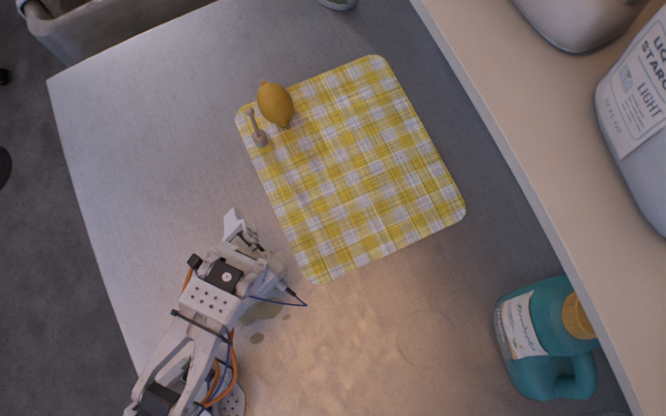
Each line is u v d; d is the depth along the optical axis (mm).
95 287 1657
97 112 834
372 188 798
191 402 501
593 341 549
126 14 970
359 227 783
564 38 356
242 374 731
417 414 717
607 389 721
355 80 843
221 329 514
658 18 260
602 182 351
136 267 769
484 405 719
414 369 733
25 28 1917
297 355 738
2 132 1800
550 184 351
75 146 819
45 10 961
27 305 1638
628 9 323
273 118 791
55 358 1595
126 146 818
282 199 793
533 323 597
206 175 805
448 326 748
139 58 859
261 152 812
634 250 339
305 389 726
